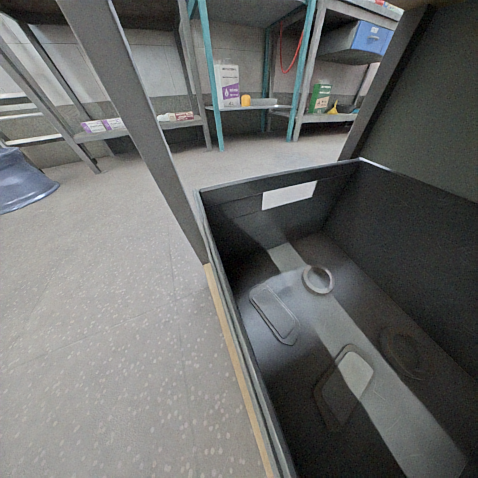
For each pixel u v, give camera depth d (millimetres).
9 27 652
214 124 1449
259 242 289
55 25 706
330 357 191
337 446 137
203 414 210
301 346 202
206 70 1126
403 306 227
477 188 158
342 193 276
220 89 969
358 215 259
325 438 141
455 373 171
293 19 913
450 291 167
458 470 122
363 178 229
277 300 242
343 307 238
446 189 182
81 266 406
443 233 159
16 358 252
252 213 218
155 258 426
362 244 269
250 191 180
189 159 1043
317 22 796
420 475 122
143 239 482
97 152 1182
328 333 212
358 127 231
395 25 957
